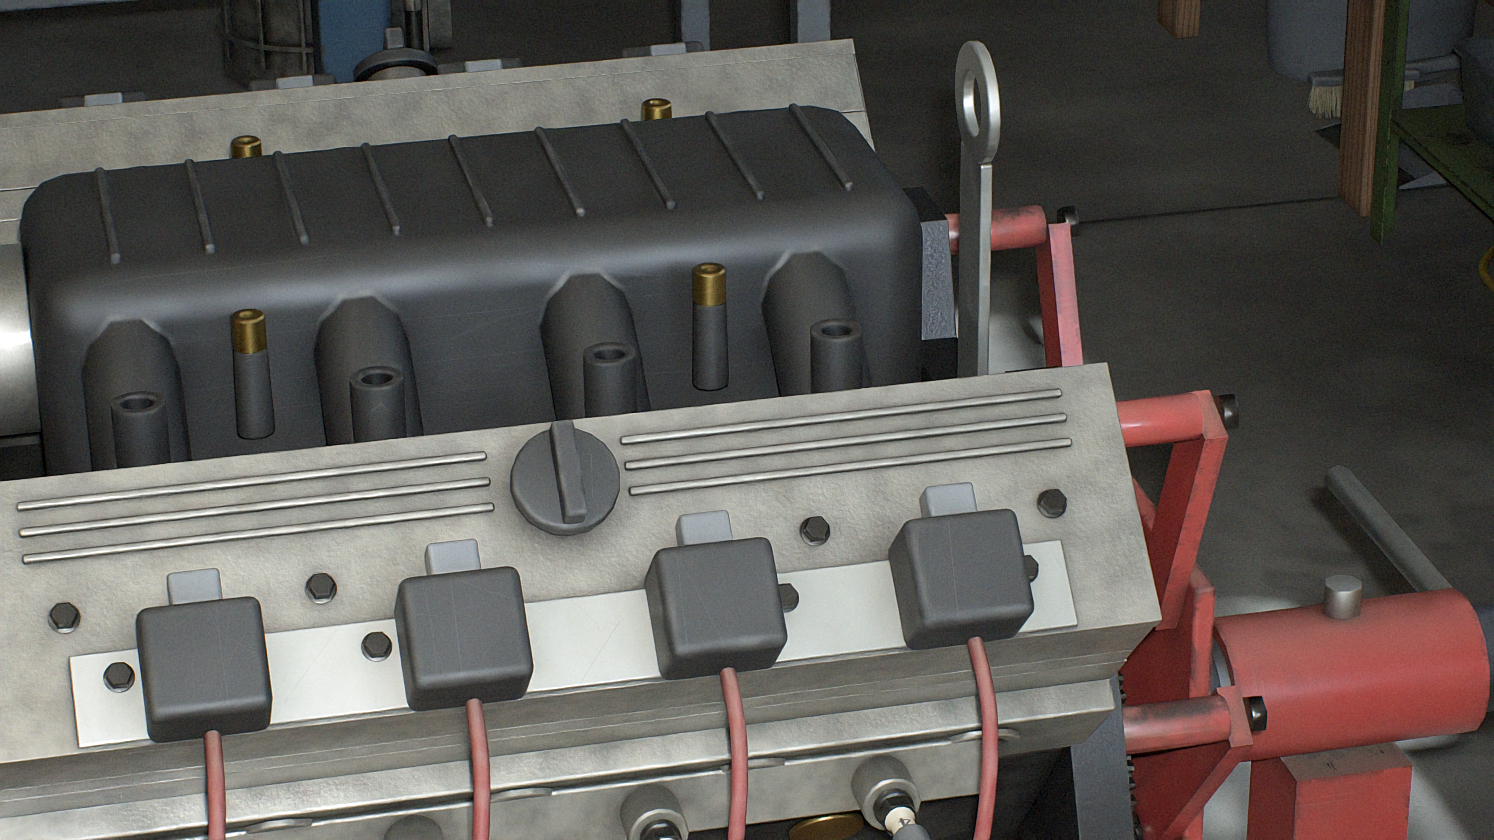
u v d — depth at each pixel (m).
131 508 1.526
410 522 1.543
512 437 1.564
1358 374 4.292
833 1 5.593
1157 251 4.650
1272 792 2.032
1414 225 4.721
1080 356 1.982
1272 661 1.961
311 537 1.534
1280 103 5.151
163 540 1.520
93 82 5.295
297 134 1.957
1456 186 4.396
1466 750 3.486
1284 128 5.057
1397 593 3.784
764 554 1.514
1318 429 4.154
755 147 1.802
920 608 1.519
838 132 1.822
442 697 1.491
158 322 1.667
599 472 1.538
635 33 5.465
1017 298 4.515
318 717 1.503
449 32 4.169
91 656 1.497
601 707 1.558
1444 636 1.982
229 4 4.215
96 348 1.659
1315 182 4.866
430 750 1.579
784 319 1.712
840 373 1.677
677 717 1.598
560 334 1.693
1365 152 4.708
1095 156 4.965
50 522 1.518
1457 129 4.541
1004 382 1.609
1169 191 4.842
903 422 1.594
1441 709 1.985
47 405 1.684
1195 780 1.826
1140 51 5.362
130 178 1.774
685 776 1.630
